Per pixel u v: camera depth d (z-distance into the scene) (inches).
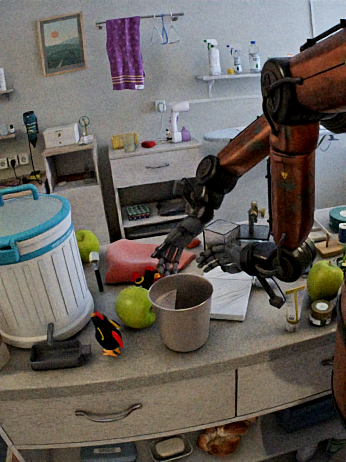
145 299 32.92
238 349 30.73
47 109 104.33
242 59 107.94
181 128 113.80
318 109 16.76
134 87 95.53
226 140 98.88
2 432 30.74
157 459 40.66
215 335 32.65
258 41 106.25
